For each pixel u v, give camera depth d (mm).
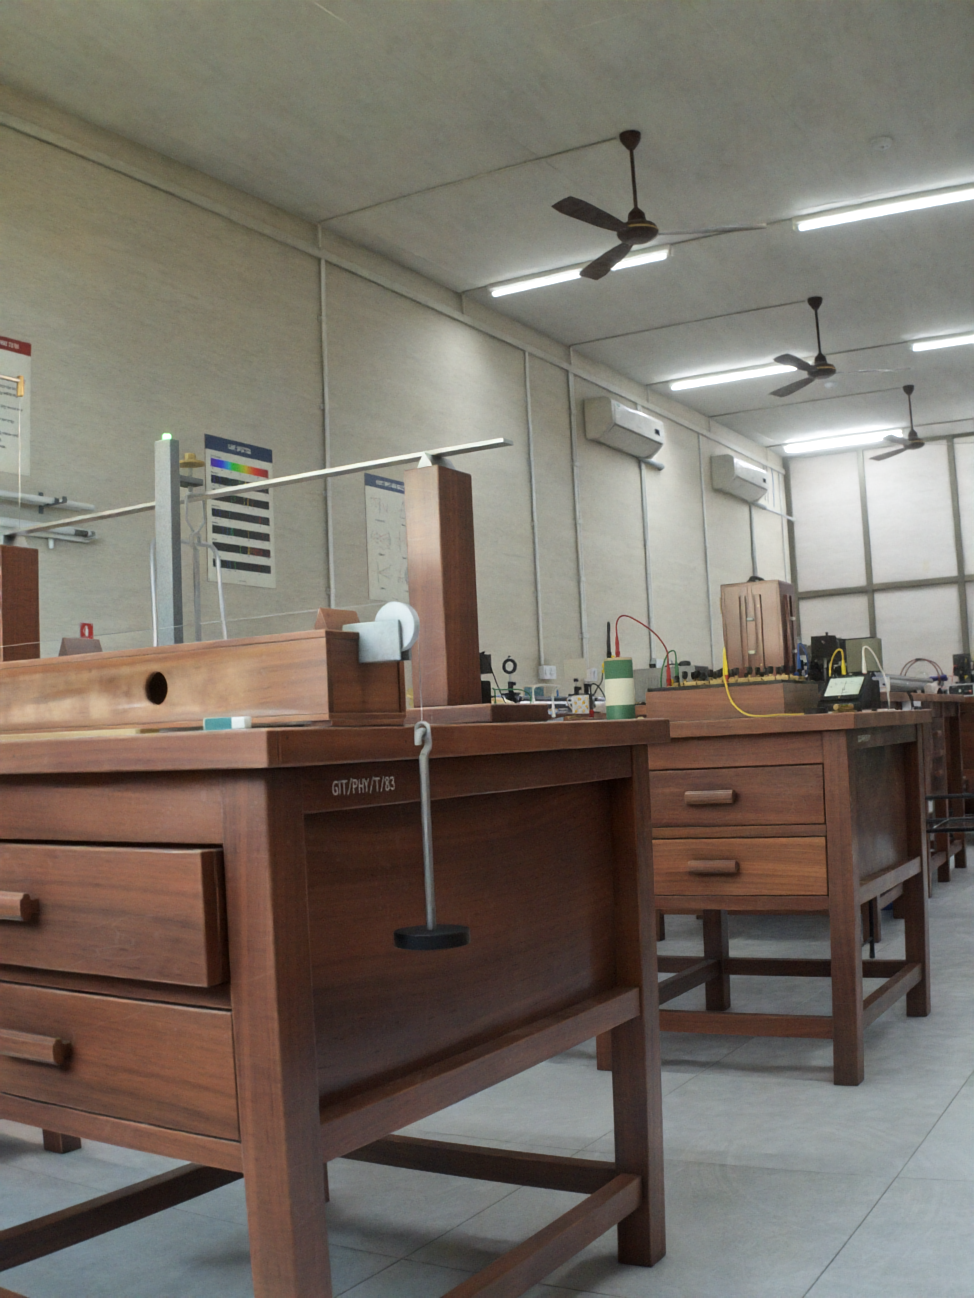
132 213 5904
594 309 8868
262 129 5924
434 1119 2682
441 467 1603
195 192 6291
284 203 6815
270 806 1193
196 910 1191
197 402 6228
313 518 6951
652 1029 1869
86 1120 1303
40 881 1300
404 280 7873
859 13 5007
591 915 1816
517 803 1661
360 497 7331
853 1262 1772
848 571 13663
